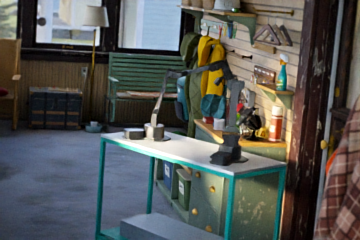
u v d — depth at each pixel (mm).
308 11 4444
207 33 6509
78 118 9111
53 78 9524
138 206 6165
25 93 9480
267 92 4979
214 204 4899
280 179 4269
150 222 4718
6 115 8639
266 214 4837
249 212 4807
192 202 5455
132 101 9808
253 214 4816
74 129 9130
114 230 4826
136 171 7334
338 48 4413
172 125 9797
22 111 9513
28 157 7571
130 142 4498
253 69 5475
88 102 9680
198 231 4613
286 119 4825
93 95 9680
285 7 4912
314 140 4507
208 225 4992
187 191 5869
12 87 9003
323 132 4493
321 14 4370
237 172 3953
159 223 4712
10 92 9436
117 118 9805
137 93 9261
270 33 4693
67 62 9526
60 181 6753
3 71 8992
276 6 5075
